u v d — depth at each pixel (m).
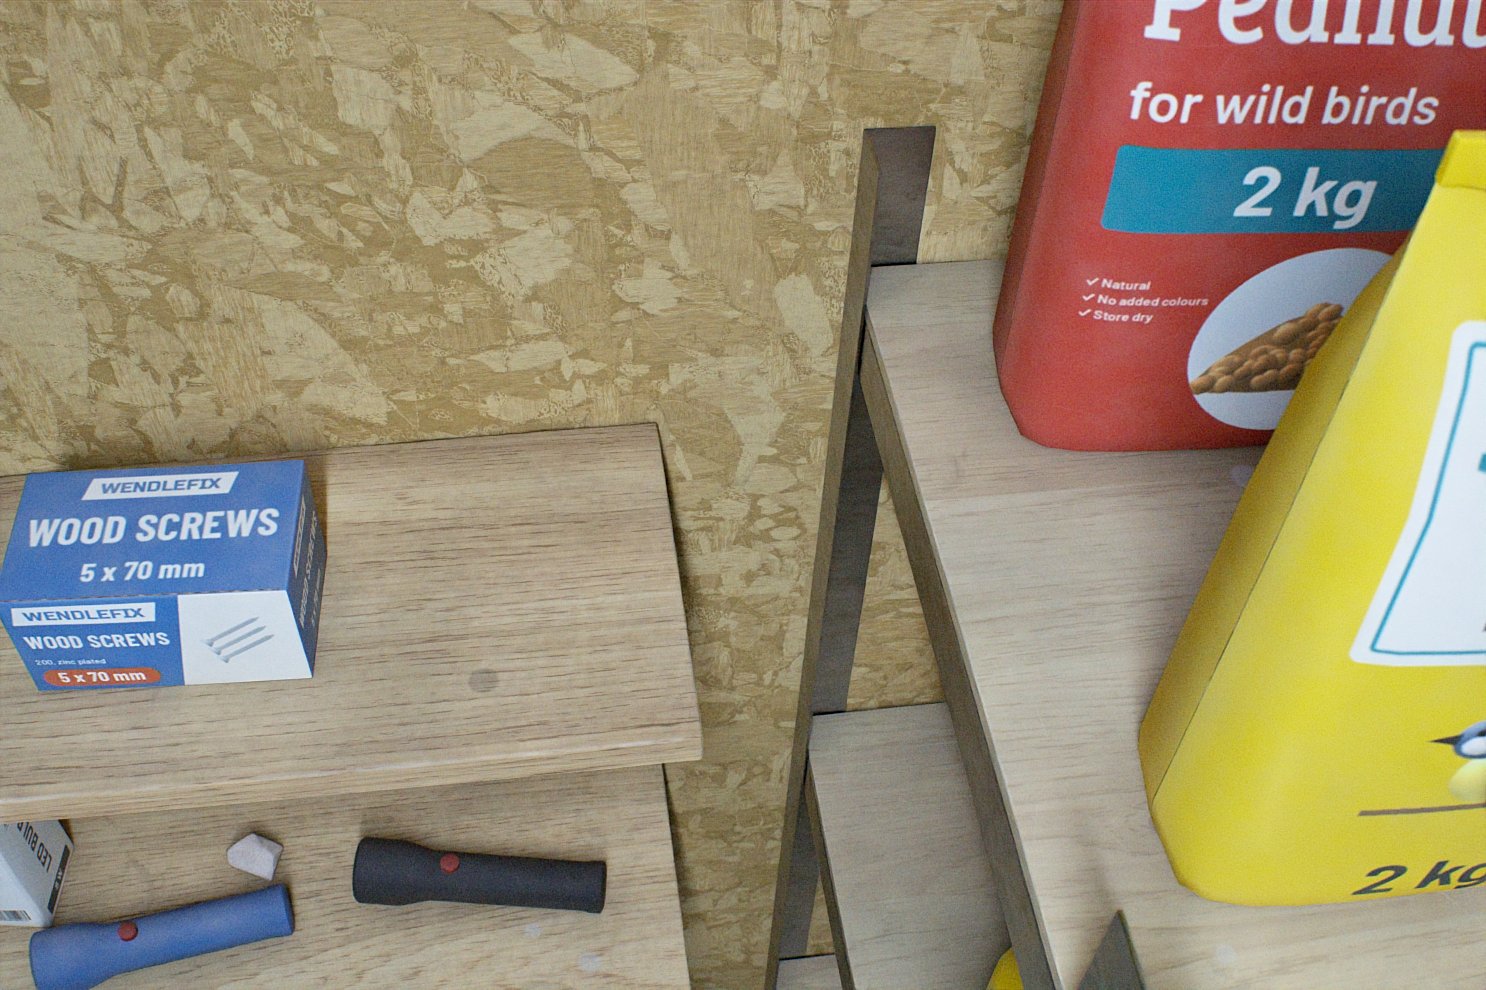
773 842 1.194
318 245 0.697
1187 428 0.657
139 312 0.710
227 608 0.652
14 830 0.892
